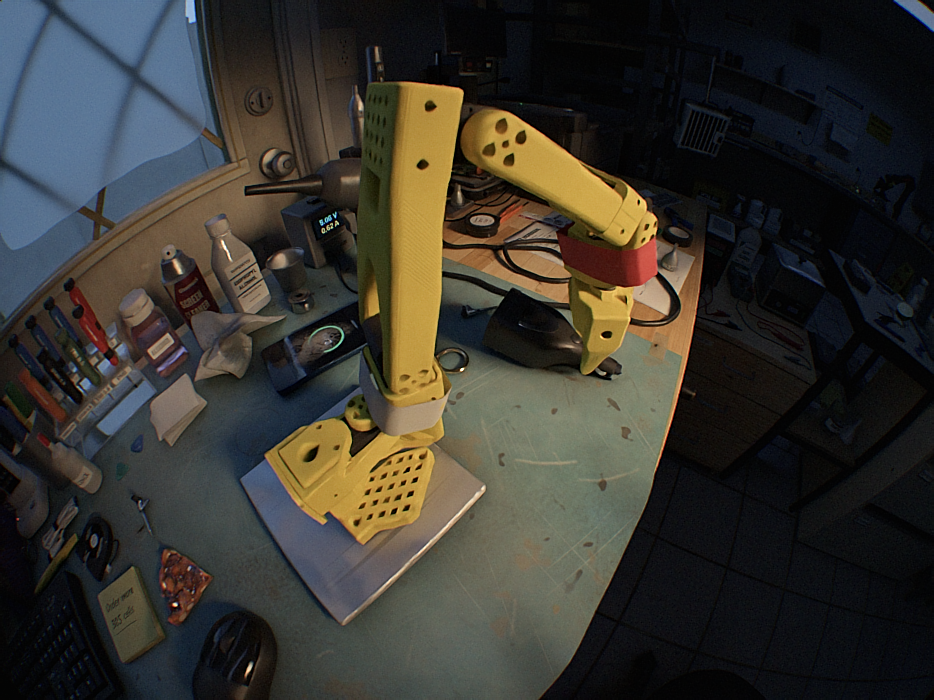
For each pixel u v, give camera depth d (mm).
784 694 321
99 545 149
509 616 178
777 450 1021
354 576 189
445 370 334
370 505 213
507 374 336
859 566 538
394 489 223
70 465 163
